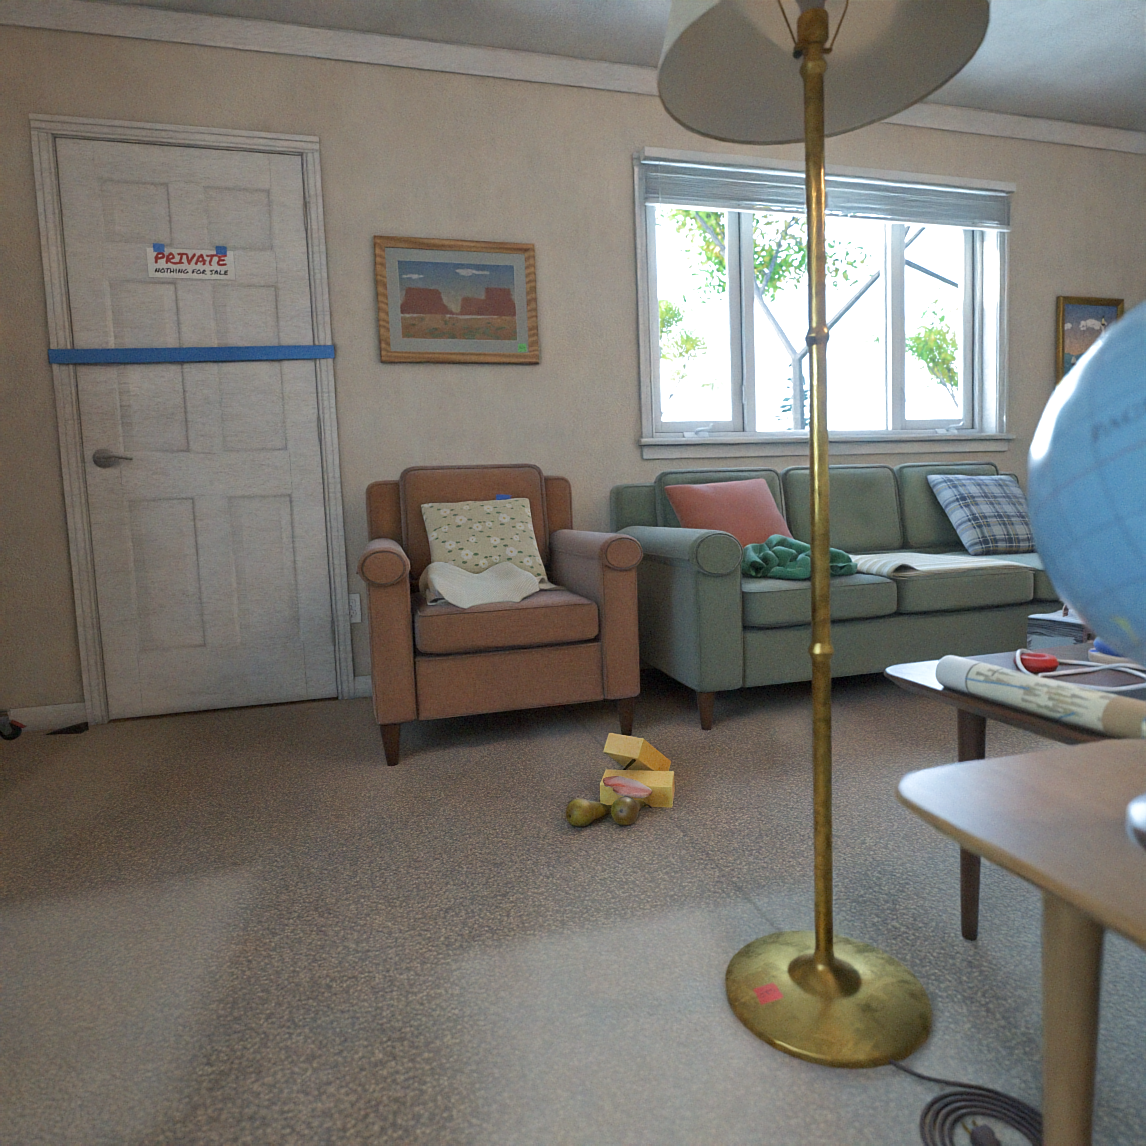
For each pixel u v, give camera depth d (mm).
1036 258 3519
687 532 2294
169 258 2550
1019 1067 891
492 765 2023
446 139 2765
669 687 2794
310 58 2622
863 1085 875
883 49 1039
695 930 1208
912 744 2055
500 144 2819
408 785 1899
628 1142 810
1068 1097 551
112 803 1852
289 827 1670
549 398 2941
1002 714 960
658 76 936
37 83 2411
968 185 3298
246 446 2669
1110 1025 954
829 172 3111
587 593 2285
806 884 1337
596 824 1624
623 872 1408
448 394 2835
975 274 3552
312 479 2728
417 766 2038
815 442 964
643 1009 1024
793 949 1105
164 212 2544
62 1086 920
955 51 948
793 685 2749
